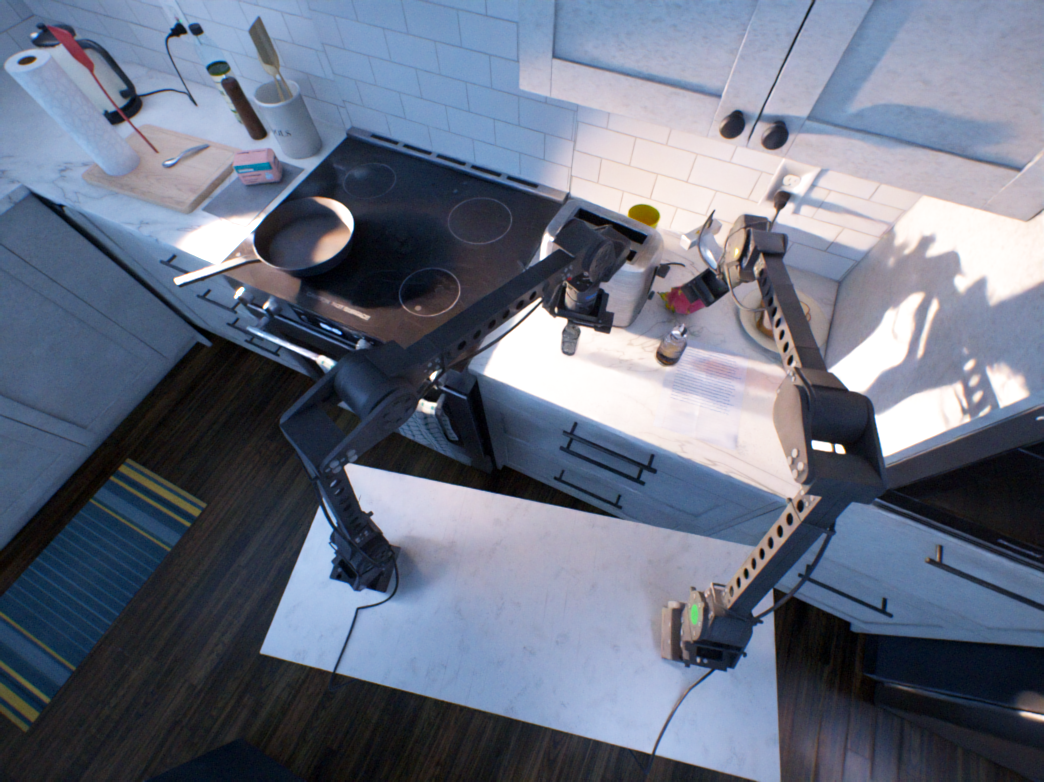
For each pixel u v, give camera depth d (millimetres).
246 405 1997
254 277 1139
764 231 766
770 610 610
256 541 1732
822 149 612
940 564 801
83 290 1583
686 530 1426
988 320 580
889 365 759
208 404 2001
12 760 1434
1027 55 466
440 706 1487
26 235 1390
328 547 910
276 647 831
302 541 1730
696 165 1030
